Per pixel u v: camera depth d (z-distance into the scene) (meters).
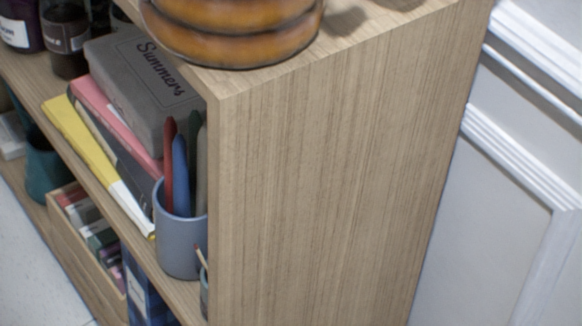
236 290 0.844
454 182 1.024
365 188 0.872
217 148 0.695
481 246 1.029
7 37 1.212
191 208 0.973
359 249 0.946
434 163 0.927
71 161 1.106
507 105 0.908
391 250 0.996
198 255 0.914
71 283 1.434
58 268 1.452
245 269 0.830
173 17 0.656
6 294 1.450
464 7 0.777
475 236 1.031
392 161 0.871
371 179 0.868
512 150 0.917
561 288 0.950
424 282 1.163
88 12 1.255
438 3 0.760
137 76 1.052
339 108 0.757
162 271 0.999
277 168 0.757
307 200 0.820
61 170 1.424
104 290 1.263
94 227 1.298
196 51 0.665
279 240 0.834
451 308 1.133
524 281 0.988
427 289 1.163
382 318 1.102
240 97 0.668
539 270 0.949
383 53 0.746
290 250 0.859
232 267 0.814
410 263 1.049
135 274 1.115
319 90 0.724
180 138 0.857
